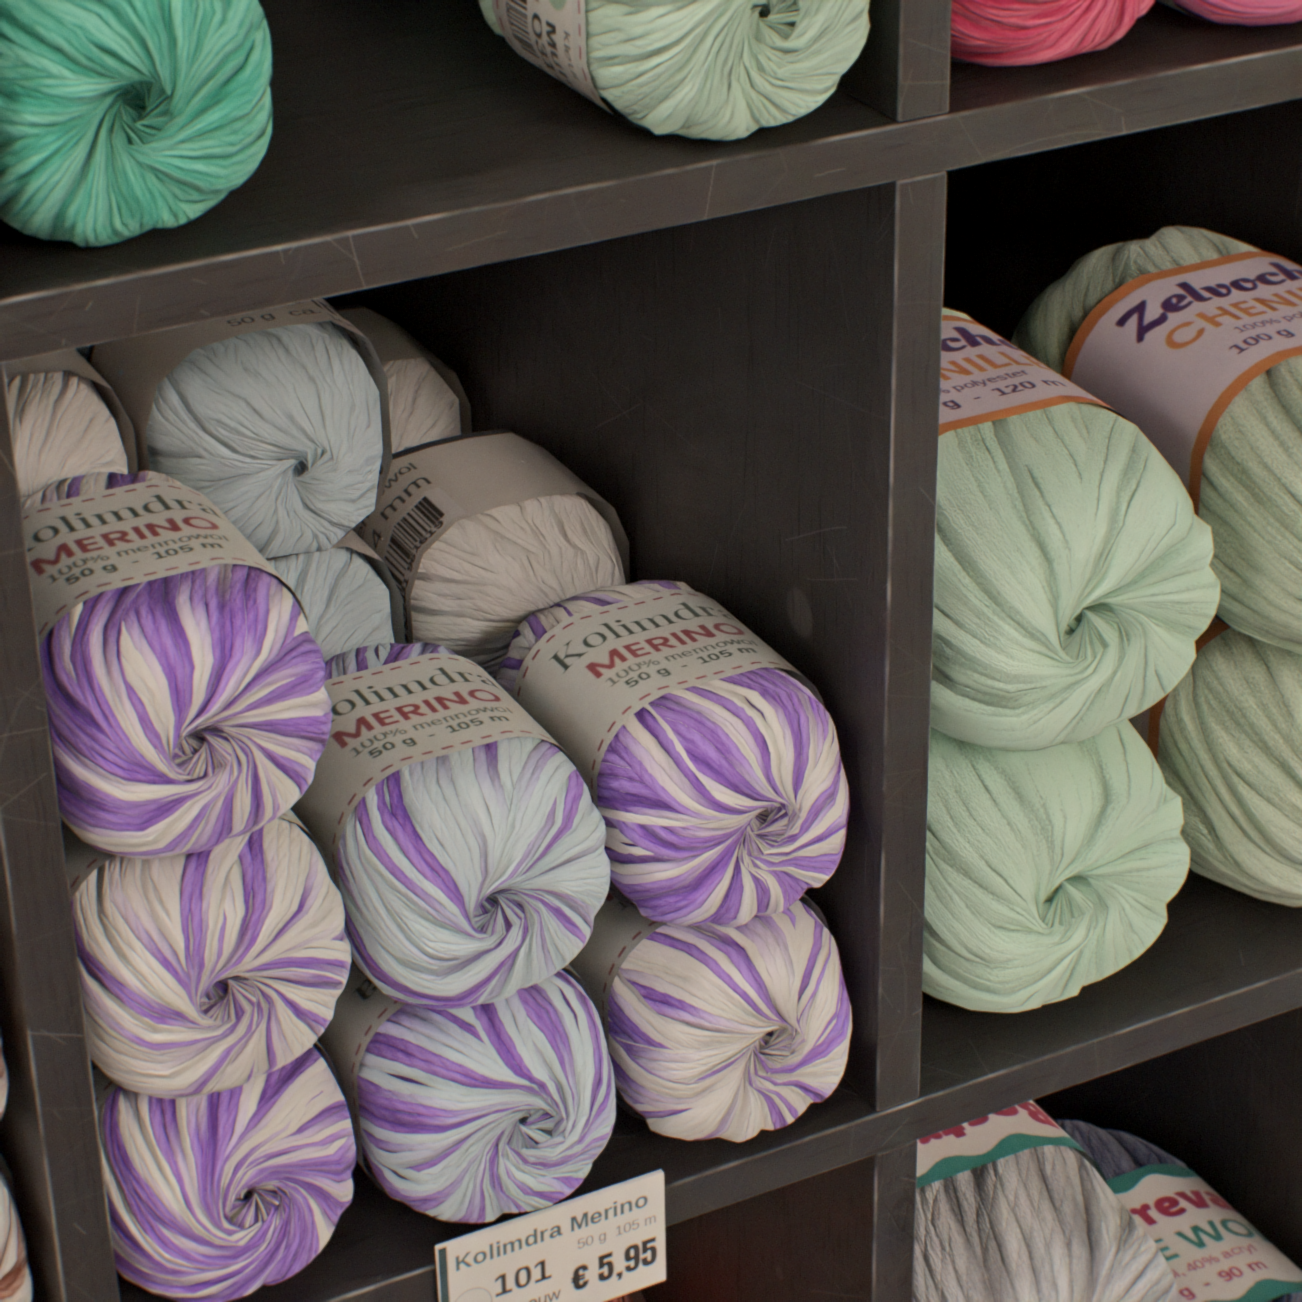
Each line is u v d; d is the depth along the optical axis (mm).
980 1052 900
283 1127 783
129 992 742
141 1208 779
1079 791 874
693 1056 830
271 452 836
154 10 642
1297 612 884
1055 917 892
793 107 716
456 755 787
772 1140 866
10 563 679
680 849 800
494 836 771
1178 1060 1173
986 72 771
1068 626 853
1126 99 767
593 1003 842
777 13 711
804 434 819
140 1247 782
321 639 870
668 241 863
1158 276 943
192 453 838
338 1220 838
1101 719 851
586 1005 822
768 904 822
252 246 677
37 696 696
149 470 849
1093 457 841
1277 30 797
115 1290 776
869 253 766
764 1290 977
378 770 783
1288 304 923
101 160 650
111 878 747
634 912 848
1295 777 913
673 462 894
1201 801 936
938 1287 948
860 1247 906
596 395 930
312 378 845
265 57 667
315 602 871
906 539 794
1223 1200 1143
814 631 840
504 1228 823
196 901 741
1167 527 835
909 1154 889
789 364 817
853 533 808
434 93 763
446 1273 820
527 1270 833
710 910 813
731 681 818
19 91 641
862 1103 880
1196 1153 1177
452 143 732
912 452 783
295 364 847
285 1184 789
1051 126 760
